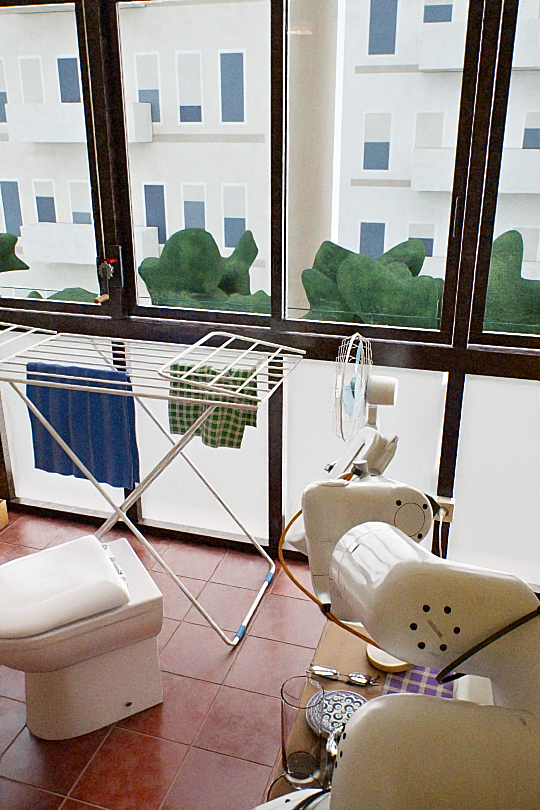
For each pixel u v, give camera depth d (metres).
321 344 2.617
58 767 2.016
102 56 2.510
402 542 0.604
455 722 0.468
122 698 2.162
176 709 2.217
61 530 3.197
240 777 1.985
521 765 0.460
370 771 0.443
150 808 1.895
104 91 2.546
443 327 2.483
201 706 2.228
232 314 2.744
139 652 2.156
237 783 1.967
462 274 2.393
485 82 2.176
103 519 3.214
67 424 2.507
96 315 2.888
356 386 2.427
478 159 2.256
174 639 2.518
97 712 2.128
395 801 0.438
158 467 2.299
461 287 2.408
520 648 0.536
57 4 2.506
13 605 1.925
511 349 2.463
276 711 2.208
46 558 2.106
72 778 1.982
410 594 0.531
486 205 2.337
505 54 2.173
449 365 2.501
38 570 2.051
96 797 1.926
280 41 2.320
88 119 2.610
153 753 2.061
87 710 2.110
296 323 2.641
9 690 2.292
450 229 2.364
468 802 0.447
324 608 0.737
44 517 3.303
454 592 0.536
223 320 2.764
